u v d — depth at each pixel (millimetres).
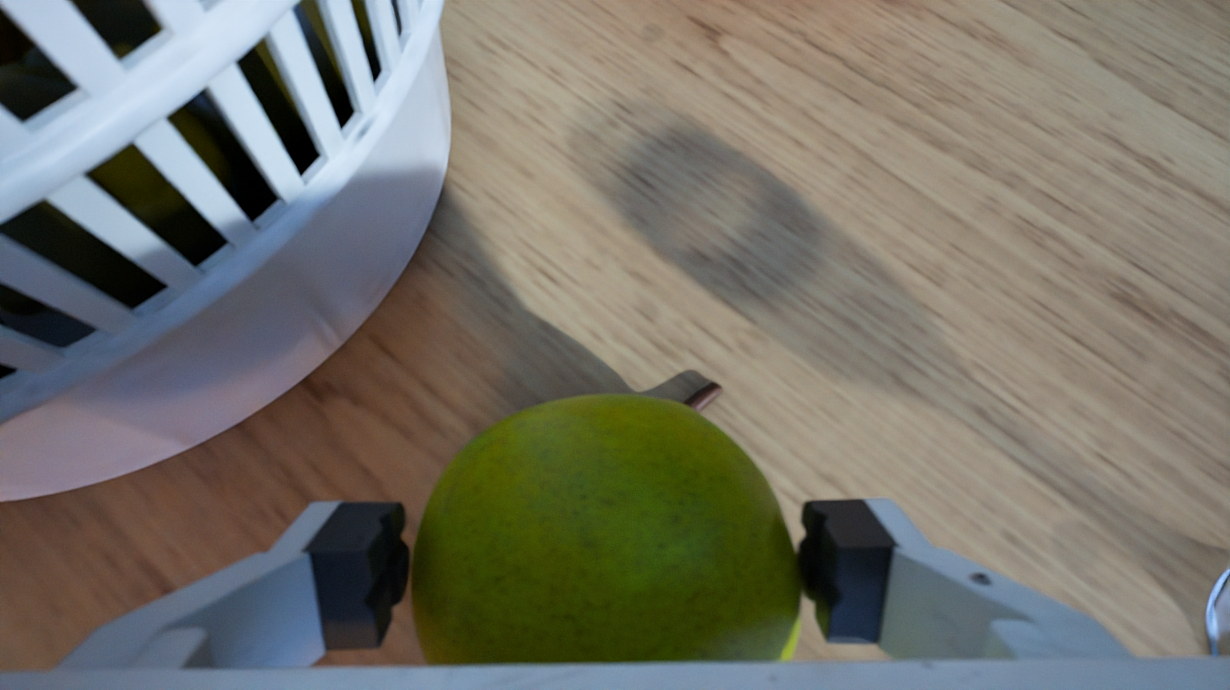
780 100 207
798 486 160
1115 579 157
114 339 99
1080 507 163
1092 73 220
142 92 72
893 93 211
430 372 165
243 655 84
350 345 167
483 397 164
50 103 83
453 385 164
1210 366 180
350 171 116
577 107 200
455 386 164
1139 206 200
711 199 191
